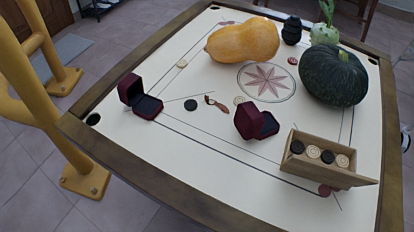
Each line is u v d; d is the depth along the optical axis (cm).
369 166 41.0
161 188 37.9
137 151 44.3
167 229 78.9
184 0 198.3
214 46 55.5
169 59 62.4
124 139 46.0
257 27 50.3
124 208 83.4
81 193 83.0
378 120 48.7
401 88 127.8
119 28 168.9
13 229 73.3
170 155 43.8
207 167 42.3
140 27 168.0
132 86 50.4
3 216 76.3
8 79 46.8
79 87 126.9
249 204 37.7
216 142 45.7
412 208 78.0
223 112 50.5
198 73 58.5
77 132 45.0
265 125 46.6
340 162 40.7
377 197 36.5
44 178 89.0
